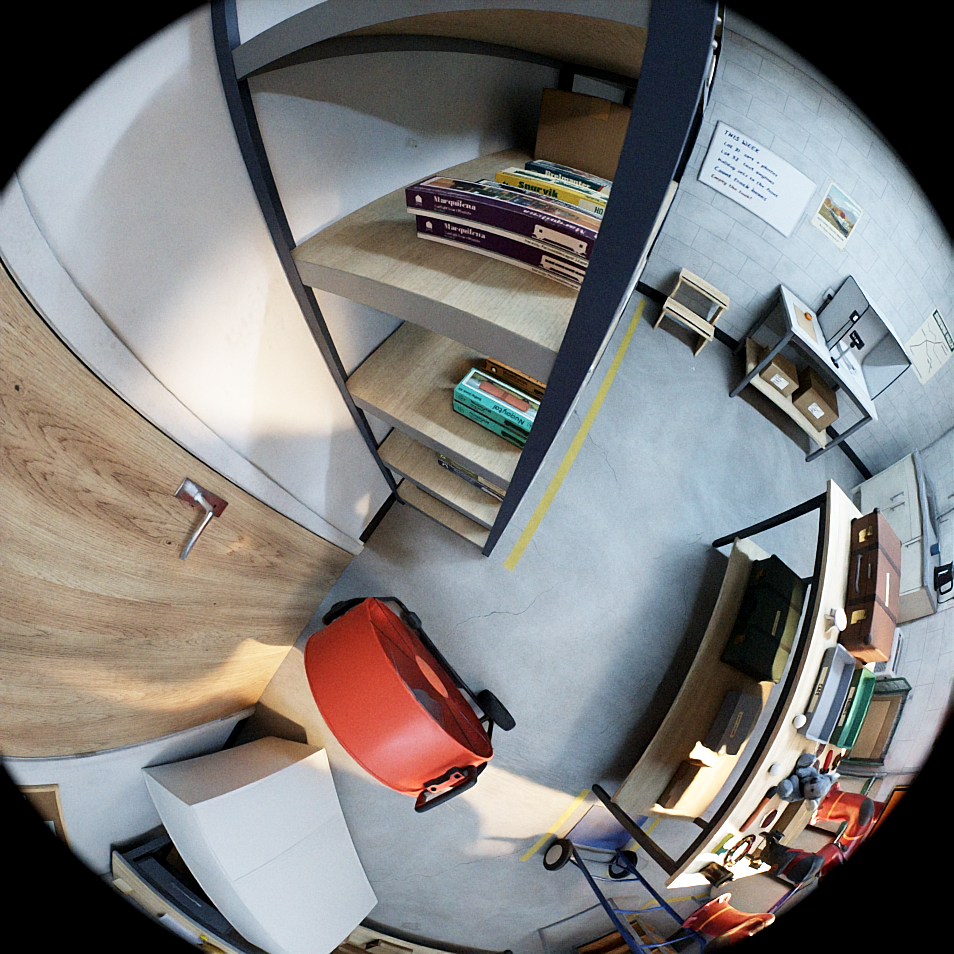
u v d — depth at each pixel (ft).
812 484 5.481
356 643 2.497
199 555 1.963
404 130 1.368
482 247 1.280
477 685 4.254
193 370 1.337
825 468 5.668
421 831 3.215
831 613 1.857
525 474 1.996
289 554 3.190
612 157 1.683
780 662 3.029
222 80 0.340
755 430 5.969
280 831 1.994
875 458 4.889
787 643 3.129
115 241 0.566
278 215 1.177
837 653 1.638
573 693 4.181
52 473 0.714
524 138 2.334
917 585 1.836
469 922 2.089
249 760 2.706
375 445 3.627
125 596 1.348
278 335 1.758
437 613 4.649
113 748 1.117
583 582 4.822
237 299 1.349
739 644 3.392
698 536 5.070
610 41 0.407
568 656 4.404
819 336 3.903
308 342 2.025
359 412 2.994
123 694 1.349
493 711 3.560
